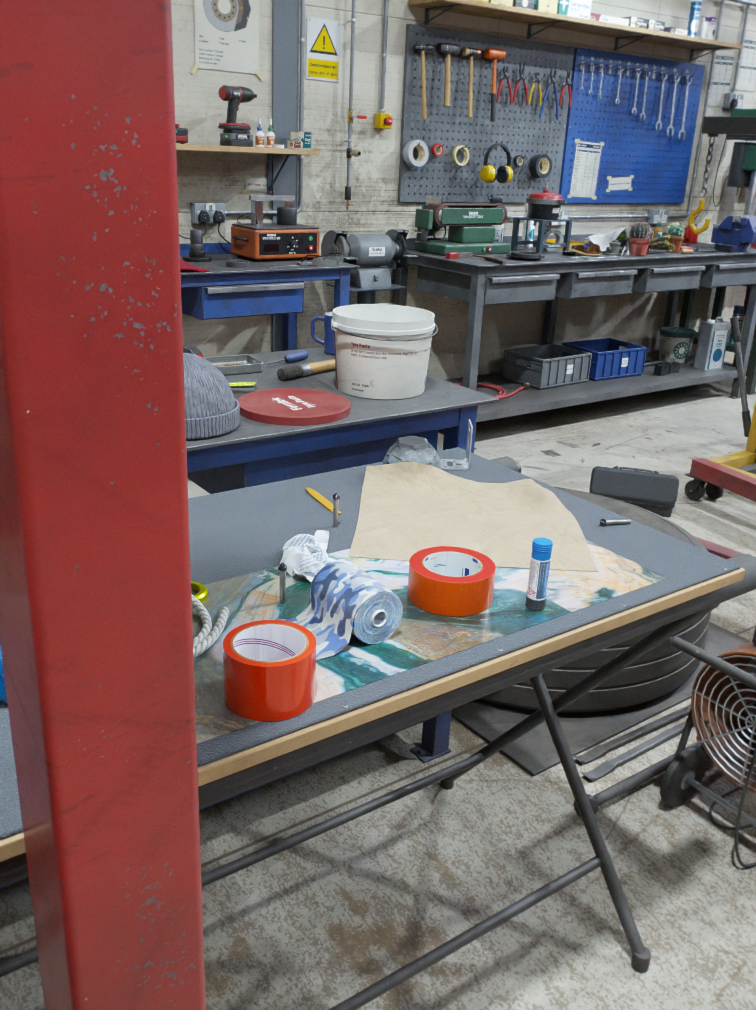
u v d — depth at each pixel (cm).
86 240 46.9
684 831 202.4
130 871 61.9
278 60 401.9
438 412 187.6
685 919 178.9
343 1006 138.3
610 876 168.9
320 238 444.1
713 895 185.1
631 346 547.8
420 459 162.8
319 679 102.1
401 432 183.5
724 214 618.7
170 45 46.4
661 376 545.7
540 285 446.3
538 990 162.3
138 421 51.8
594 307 573.3
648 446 473.0
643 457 455.2
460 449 183.3
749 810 209.9
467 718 237.6
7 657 59.9
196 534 138.4
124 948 63.8
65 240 46.3
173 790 61.8
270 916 175.3
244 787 94.5
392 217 464.4
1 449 50.7
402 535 140.9
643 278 492.6
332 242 421.7
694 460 393.8
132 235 48.2
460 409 190.5
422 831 198.9
